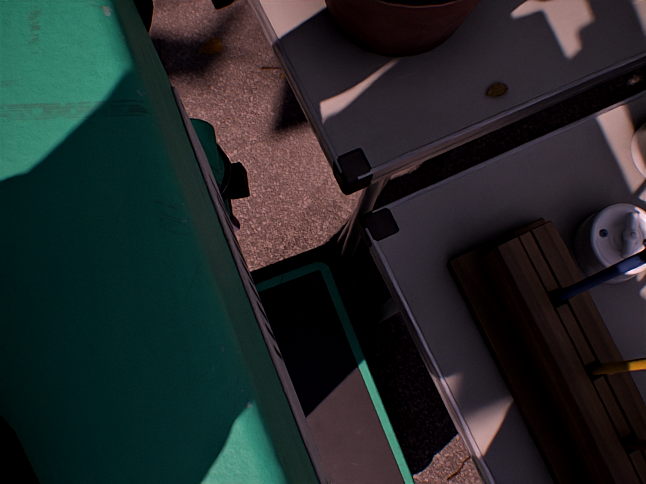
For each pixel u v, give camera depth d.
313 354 1.158
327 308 1.172
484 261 0.682
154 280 0.132
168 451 0.126
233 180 0.836
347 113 0.754
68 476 0.125
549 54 0.769
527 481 0.686
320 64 0.764
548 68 0.766
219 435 0.126
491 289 0.700
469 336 0.712
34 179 0.135
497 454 0.691
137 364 0.129
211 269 0.136
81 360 0.129
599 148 0.750
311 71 0.762
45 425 0.126
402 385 1.391
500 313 0.696
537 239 0.633
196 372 0.129
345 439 1.134
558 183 0.742
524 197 0.739
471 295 0.699
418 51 0.753
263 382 0.157
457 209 0.736
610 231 0.690
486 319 0.694
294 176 1.467
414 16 0.630
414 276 0.722
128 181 0.135
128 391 0.128
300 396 1.146
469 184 0.741
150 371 0.128
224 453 0.126
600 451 0.599
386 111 0.755
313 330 1.166
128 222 0.133
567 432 0.660
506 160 0.746
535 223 0.713
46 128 0.137
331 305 1.173
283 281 1.181
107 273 0.132
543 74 0.765
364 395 1.147
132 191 0.135
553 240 0.633
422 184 1.466
